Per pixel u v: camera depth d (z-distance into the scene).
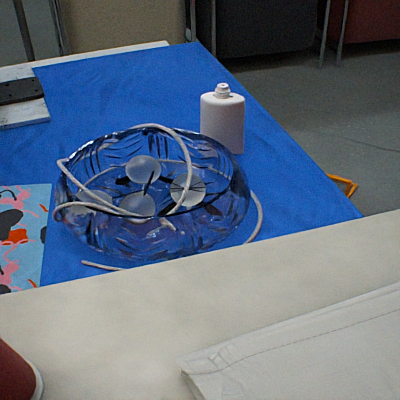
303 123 2.068
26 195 0.793
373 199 1.766
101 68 1.049
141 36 2.034
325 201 0.774
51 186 0.805
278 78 2.303
